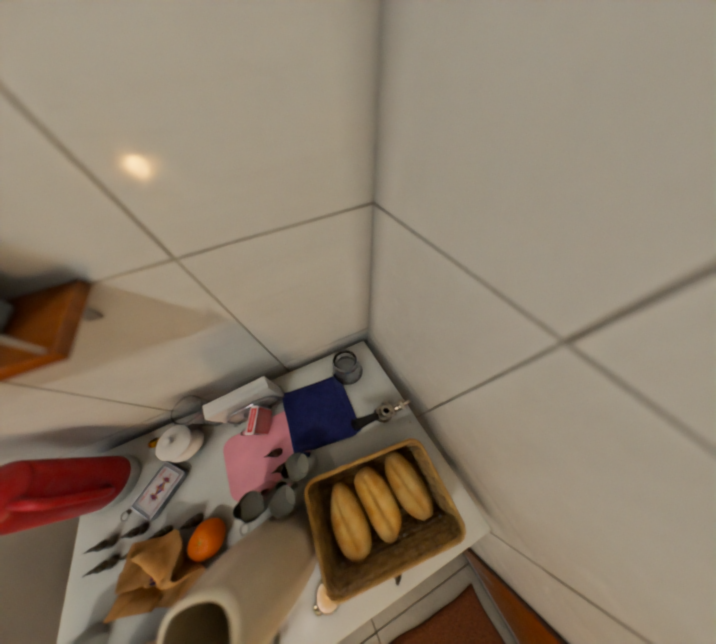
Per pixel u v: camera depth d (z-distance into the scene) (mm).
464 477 485
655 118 90
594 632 299
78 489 395
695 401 116
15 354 174
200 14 142
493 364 241
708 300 98
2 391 299
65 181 174
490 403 278
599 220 118
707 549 141
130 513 465
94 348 307
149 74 152
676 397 122
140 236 225
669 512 151
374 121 233
